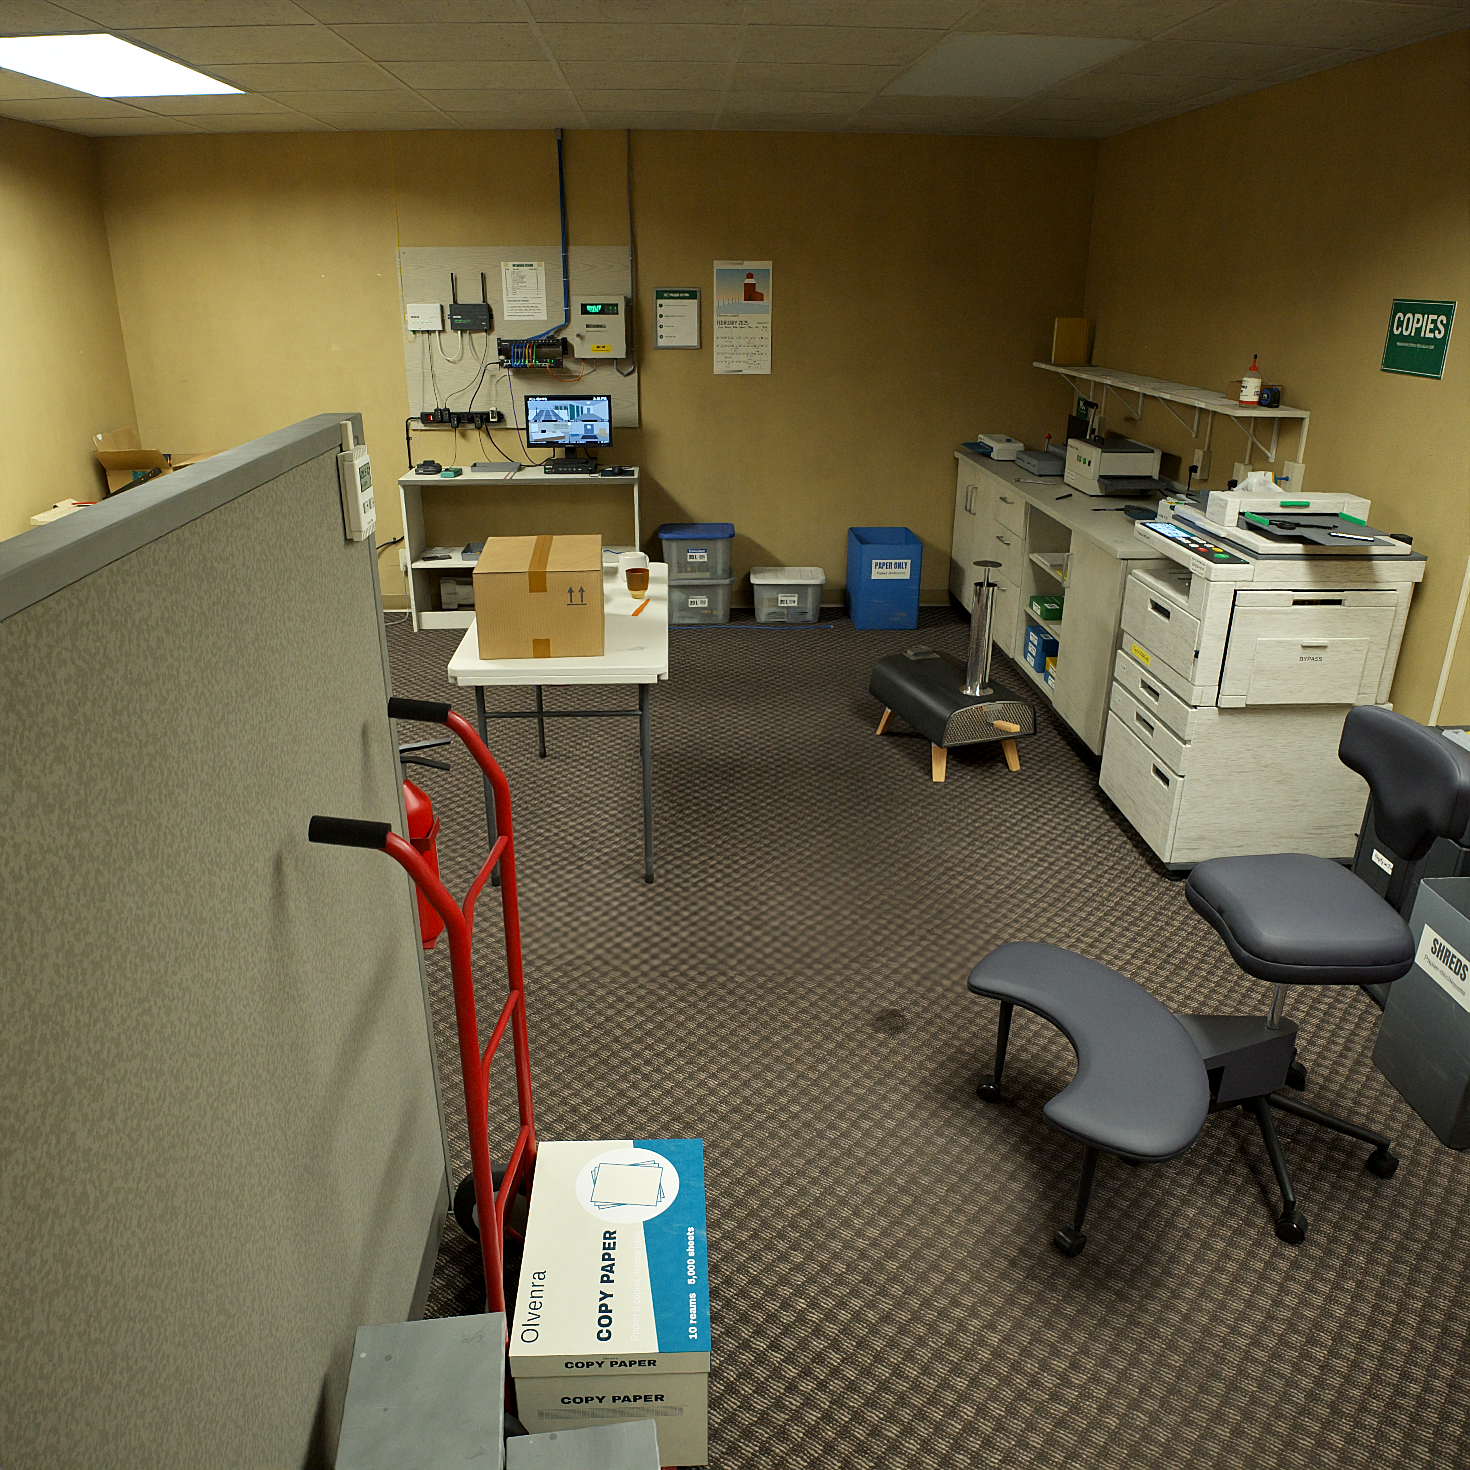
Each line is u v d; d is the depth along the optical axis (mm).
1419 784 2043
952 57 3581
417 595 5914
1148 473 4748
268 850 1267
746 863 3590
